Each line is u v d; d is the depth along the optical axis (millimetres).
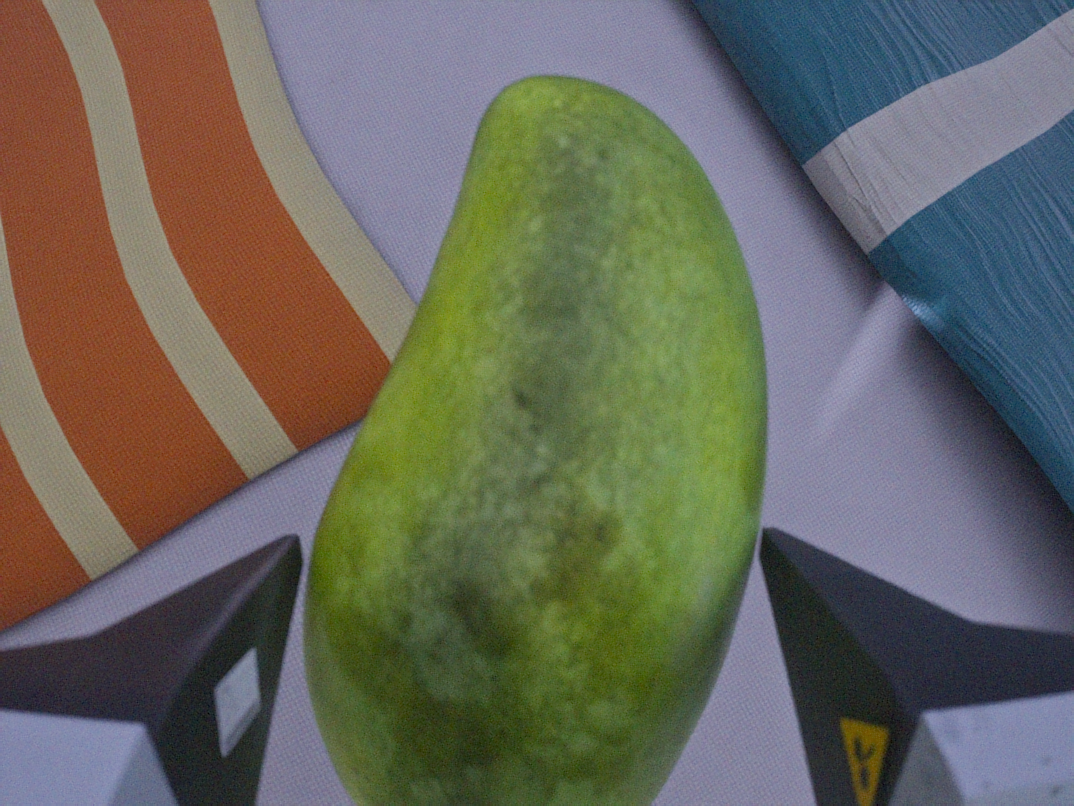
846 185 259
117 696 84
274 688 121
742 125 276
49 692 84
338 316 235
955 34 288
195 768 89
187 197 238
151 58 248
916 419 258
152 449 218
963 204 261
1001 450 260
